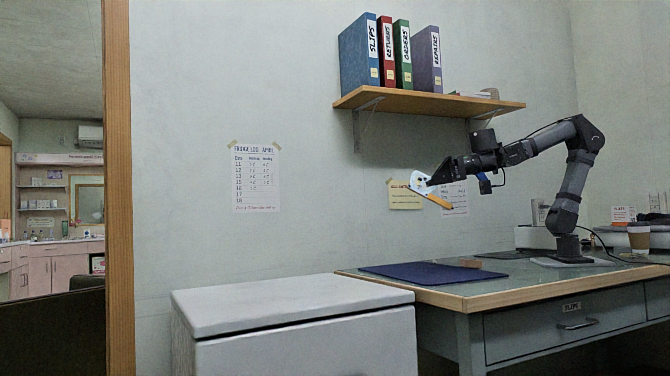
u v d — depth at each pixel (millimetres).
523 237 1641
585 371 1909
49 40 3381
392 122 1538
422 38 1431
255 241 1277
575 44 2042
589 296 1059
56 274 5238
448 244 1611
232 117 1275
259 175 1297
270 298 938
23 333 1574
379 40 1326
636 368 1655
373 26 1297
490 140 1243
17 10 2900
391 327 902
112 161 1111
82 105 5196
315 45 1421
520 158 1255
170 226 1173
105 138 1116
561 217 1247
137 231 1135
